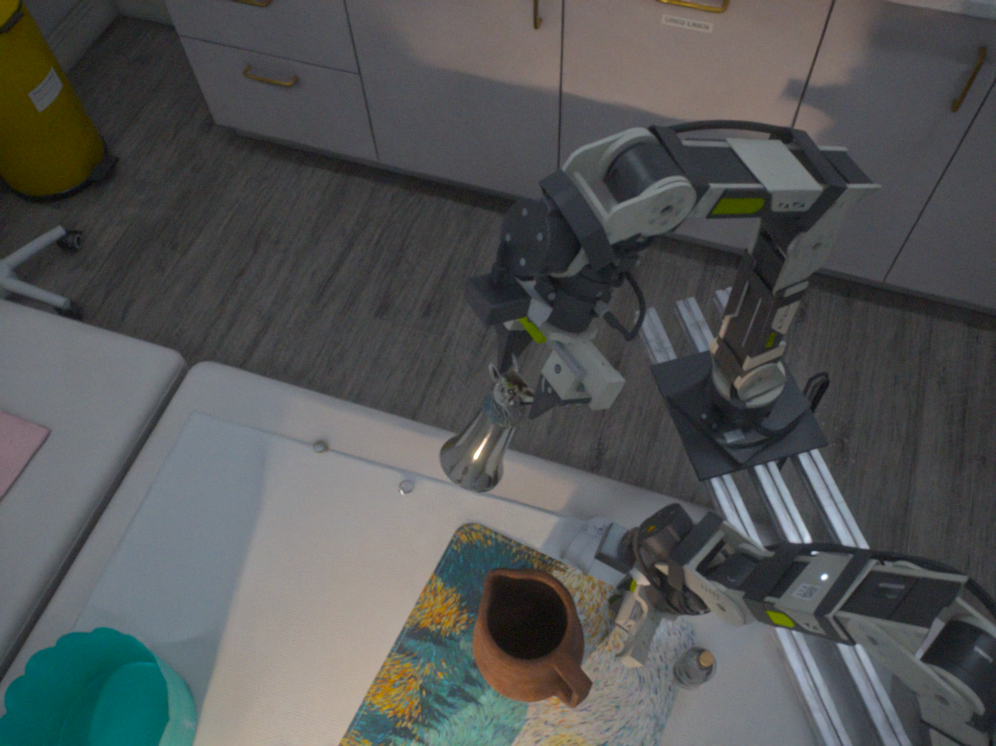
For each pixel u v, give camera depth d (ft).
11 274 7.289
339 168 8.273
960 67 5.280
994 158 5.723
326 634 3.701
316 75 7.169
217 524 3.969
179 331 7.377
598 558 3.314
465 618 3.713
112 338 4.517
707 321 7.266
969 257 6.488
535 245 2.322
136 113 8.738
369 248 7.770
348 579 3.820
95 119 8.712
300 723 3.523
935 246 6.508
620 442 6.725
